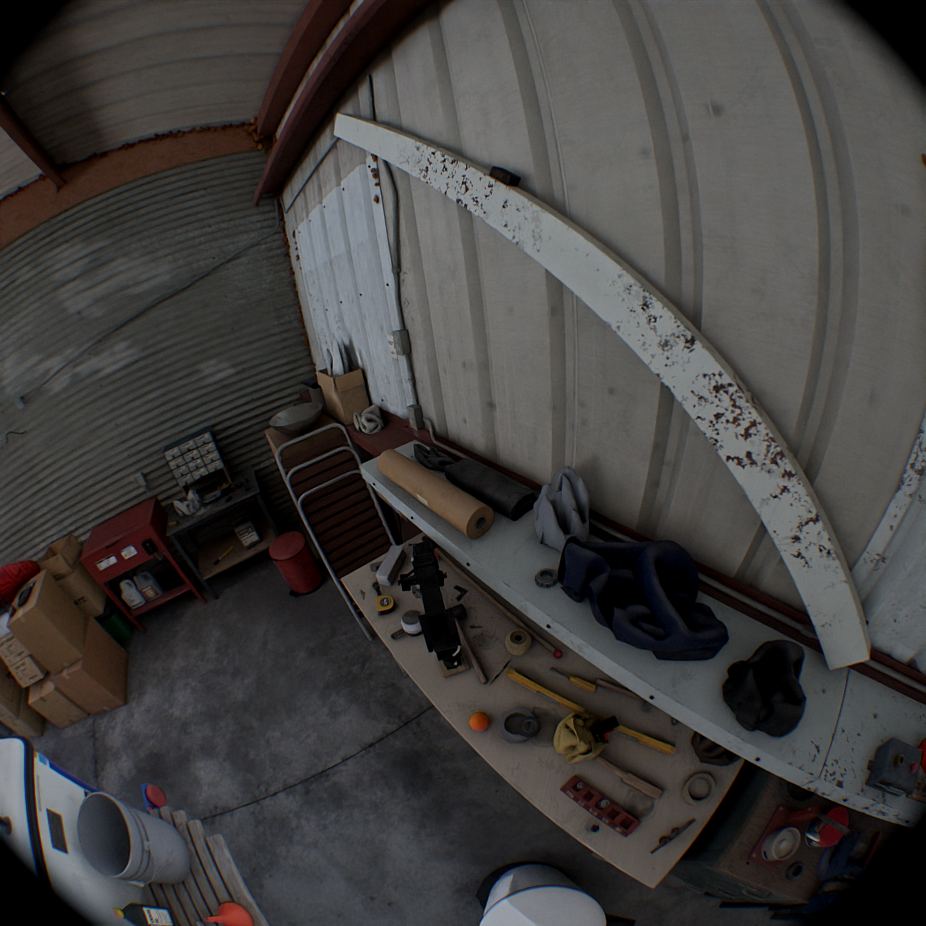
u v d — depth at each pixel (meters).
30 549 1.322
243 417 2.547
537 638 1.066
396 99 0.816
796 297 0.341
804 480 0.392
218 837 0.395
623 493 0.836
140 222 1.451
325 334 2.243
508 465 1.187
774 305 0.384
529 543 0.950
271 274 2.301
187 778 0.931
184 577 2.050
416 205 0.989
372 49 0.656
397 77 0.722
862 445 0.308
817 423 0.398
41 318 1.117
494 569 0.884
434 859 0.757
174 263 1.764
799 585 0.407
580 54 0.358
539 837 0.811
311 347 2.693
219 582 2.435
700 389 0.501
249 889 0.431
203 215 1.760
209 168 1.603
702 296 0.491
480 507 0.959
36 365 1.188
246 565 2.622
